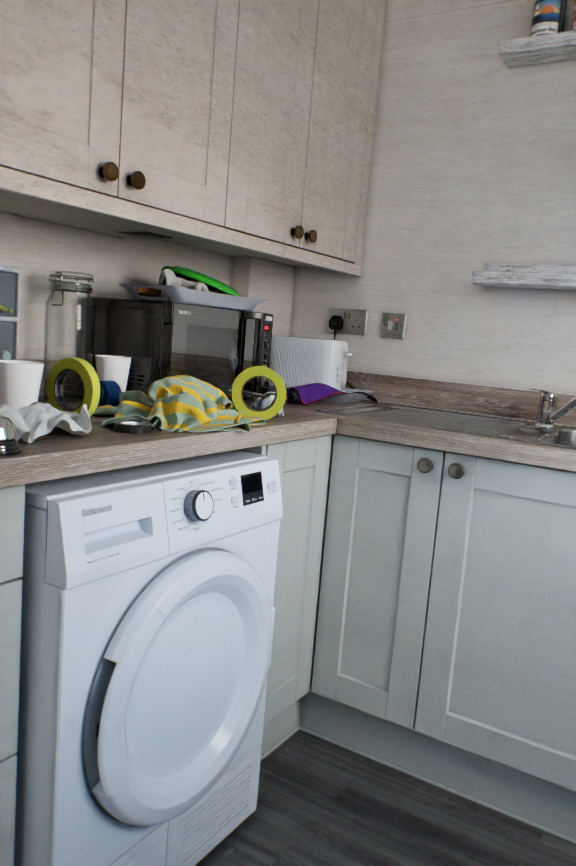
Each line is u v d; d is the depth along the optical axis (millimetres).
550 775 1635
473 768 1784
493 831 1684
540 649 1632
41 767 1121
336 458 1865
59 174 1342
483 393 2234
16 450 1034
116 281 1958
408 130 2317
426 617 1777
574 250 2082
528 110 2120
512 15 2123
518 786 1727
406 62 2304
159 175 1563
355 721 1952
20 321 1717
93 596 1116
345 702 1906
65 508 1064
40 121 1296
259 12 1776
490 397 2223
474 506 1688
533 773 1655
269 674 1773
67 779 1124
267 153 1893
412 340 2364
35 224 1714
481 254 2224
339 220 2267
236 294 1875
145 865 1330
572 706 1604
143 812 1229
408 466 1761
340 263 2305
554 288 2092
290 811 1697
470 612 1712
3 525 1036
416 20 2276
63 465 1089
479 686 1715
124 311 1765
